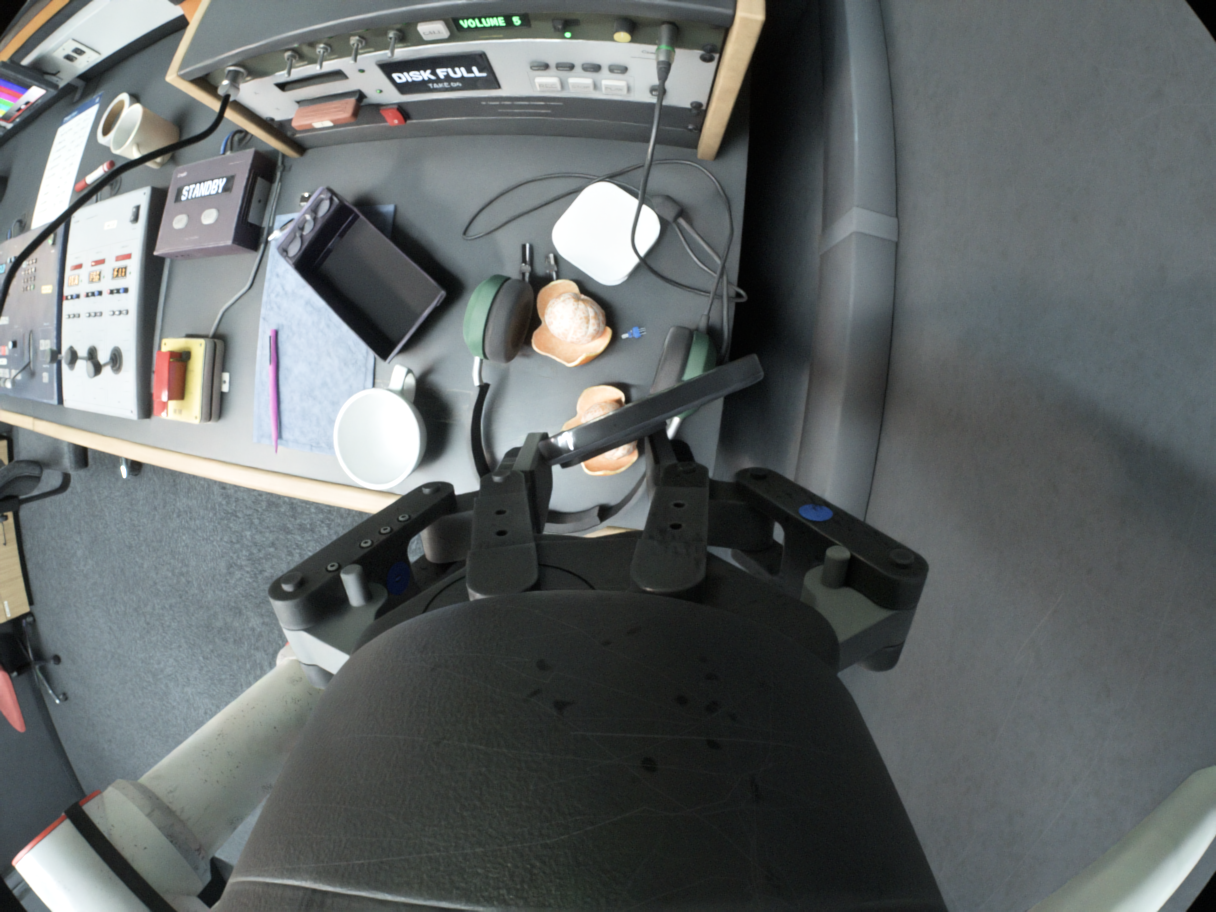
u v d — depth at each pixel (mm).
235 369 526
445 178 488
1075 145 133
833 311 372
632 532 108
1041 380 179
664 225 485
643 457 515
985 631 197
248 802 298
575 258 475
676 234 486
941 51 228
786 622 75
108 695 1534
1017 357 197
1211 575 75
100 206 443
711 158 466
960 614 222
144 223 451
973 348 237
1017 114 170
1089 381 146
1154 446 109
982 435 226
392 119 424
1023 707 155
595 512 498
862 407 347
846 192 344
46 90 331
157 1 330
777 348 666
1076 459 153
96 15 282
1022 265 189
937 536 259
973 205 228
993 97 187
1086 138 125
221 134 487
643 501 521
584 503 524
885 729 265
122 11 309
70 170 497
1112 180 116
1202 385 85
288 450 534
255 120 384
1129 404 123
